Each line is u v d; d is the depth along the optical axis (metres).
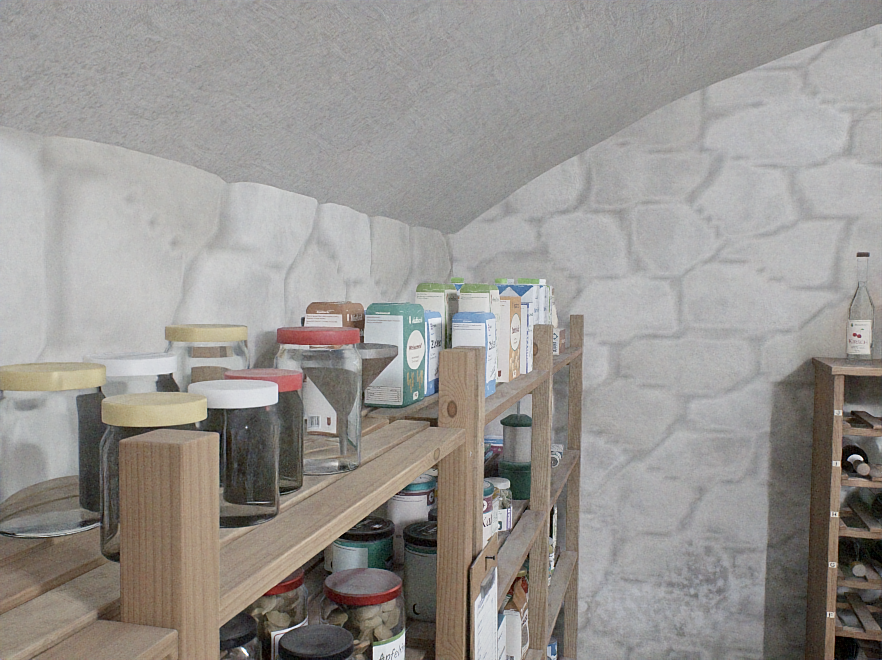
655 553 2.646
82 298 1.008
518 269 2.722
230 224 1.363
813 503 2.459
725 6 1.808
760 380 2.548
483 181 2.331
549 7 1.400
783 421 2.530
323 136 1.416
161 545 0.455
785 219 2.504
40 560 0.560
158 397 0.584
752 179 2.519
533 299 1.932
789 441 2.531
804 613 2.542
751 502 2.565
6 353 0.892
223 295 1.323
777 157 2.500
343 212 1.808
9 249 0.895
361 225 1.916
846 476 2.209
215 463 0.483
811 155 2.474
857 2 2.124
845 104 2.448
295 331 0.809
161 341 1.172
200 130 1.154
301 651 0.834
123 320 1.082
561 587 2.312
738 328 2.558
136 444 0.456
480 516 1.194
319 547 0.638
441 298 1.525
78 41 0.846
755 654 2.587
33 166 0.933
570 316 2.599
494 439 2.563
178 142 1.148
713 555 2.600
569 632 2.645
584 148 2.617
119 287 1.074
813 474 2.471
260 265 1.457
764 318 2.533
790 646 2.563
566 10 1.450
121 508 0.461
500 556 1.576
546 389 1.884
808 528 2.533
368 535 1.280
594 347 2.669
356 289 1.909
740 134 2.524
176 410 0.553
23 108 0.889
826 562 2.244
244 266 1.390
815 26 2.241
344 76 1.247
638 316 2.625
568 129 2.290
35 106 0.899
